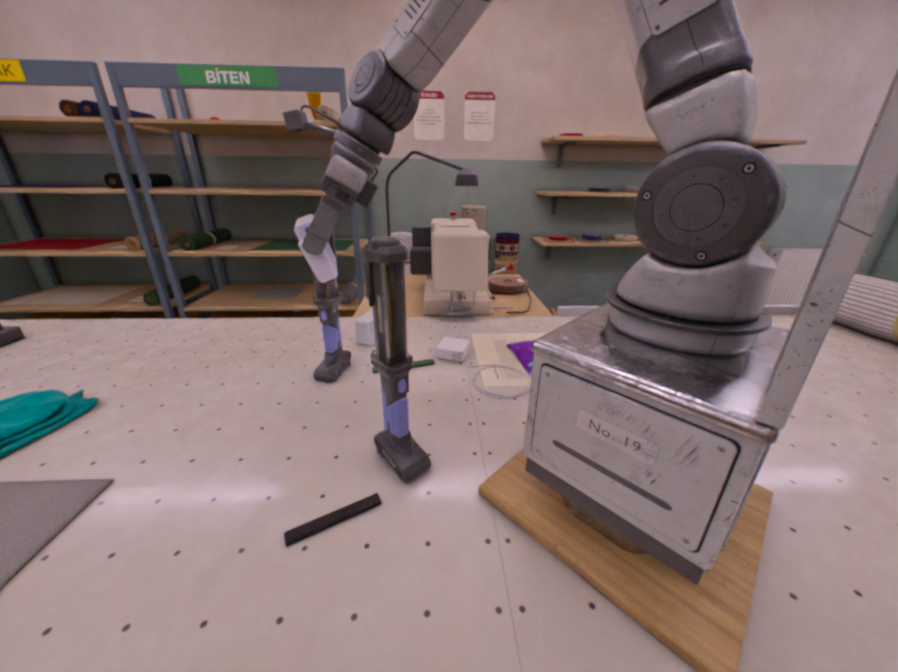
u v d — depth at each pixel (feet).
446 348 2.828
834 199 9.053
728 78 0.993
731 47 1.002
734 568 1.287
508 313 3.855
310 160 8.141
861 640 1.134
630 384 1.033
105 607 1.196
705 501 0.967
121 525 1.476
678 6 1.032
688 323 1.144
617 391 1.081
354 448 1.910
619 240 8.631
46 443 1.919
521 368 2.734
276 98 7.652
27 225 8.382
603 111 8.044
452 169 8.357
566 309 3.774
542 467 1.410
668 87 1.082
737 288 1.077
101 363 2.736
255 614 1.182
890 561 1.372
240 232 8.671
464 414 2.196
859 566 1.352
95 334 3.229
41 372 2.602
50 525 1.452
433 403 2.300
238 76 5.956
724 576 1.260
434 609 1.201
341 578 1.291
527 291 4.492
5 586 1.253
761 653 1.099
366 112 1.494
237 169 8.140
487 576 1.303
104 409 2.202
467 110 7.905
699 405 0.919
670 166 1.103
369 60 1.446
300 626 1.151
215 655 1.079
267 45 7.293
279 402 2.291
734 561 1.310
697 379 1.018
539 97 7.879
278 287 8.878
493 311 3.908
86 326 3.396
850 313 3.446
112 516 1.514
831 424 2.146
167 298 7.412
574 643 1.118
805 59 7.843
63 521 1.469
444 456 1.862
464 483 1.699
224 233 8.169
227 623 1.157
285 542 1.391
